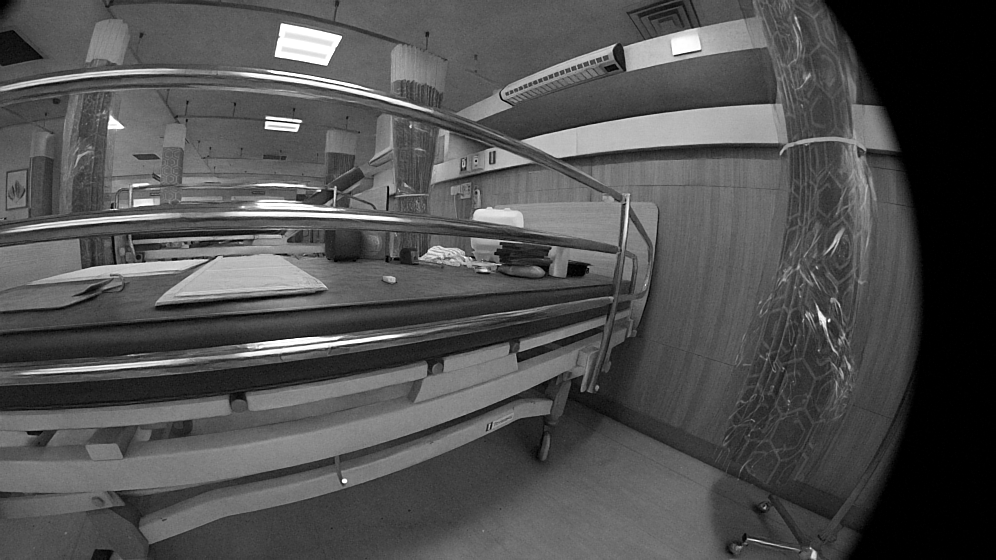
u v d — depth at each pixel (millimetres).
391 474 900
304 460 384
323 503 742
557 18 1405
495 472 914
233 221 224
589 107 1331
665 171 902
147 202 7646
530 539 624
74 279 420
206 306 301
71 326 190
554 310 516
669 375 958
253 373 315
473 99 3002
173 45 1460
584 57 971
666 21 1017
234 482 750
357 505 751
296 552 556
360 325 379
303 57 2092
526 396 1064
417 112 292
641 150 970
